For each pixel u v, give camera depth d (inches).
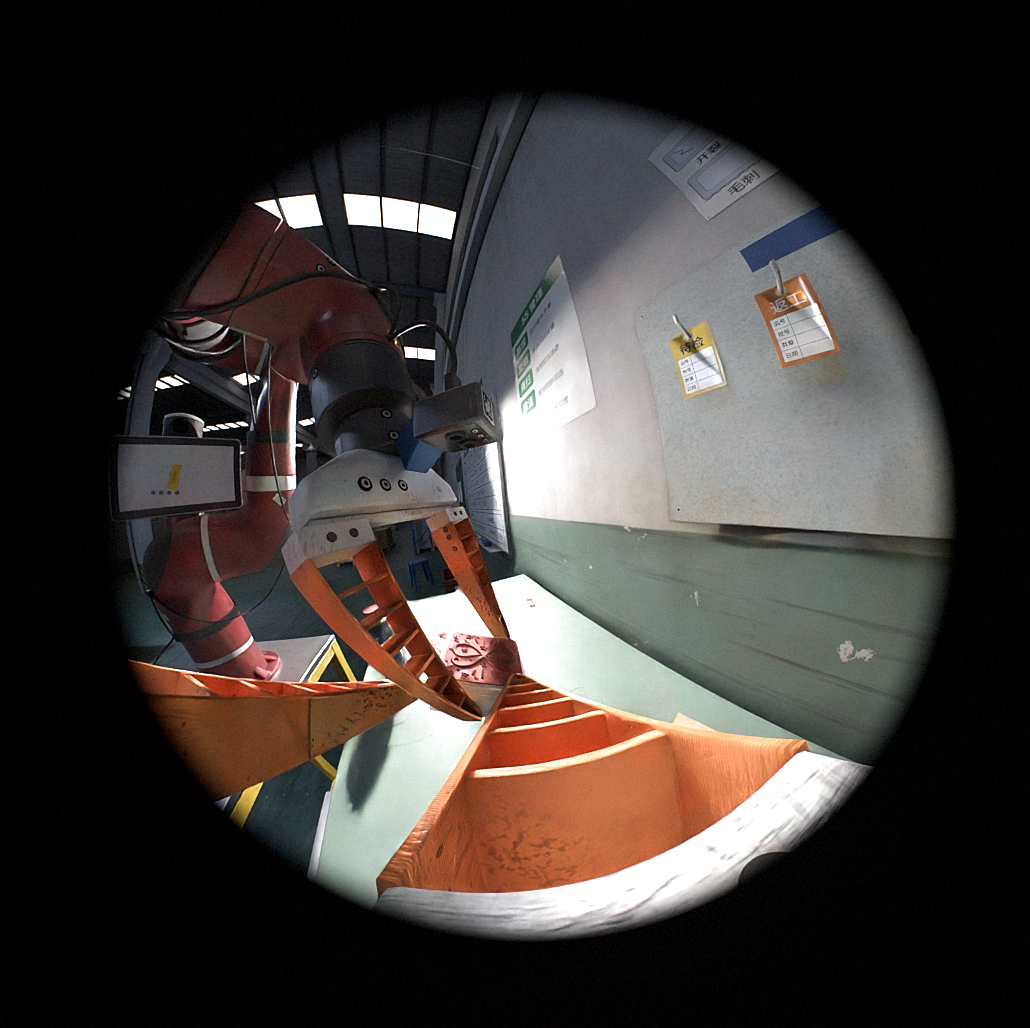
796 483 4.87
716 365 6.19
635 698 9.56
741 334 5.14
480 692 3.75
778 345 3.58
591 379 15.82
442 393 3.48
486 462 49.14
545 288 17.78
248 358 4.97
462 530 7.50
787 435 4.87
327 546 2.20
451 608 24.76
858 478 2.52
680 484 10.43
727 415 7.17
